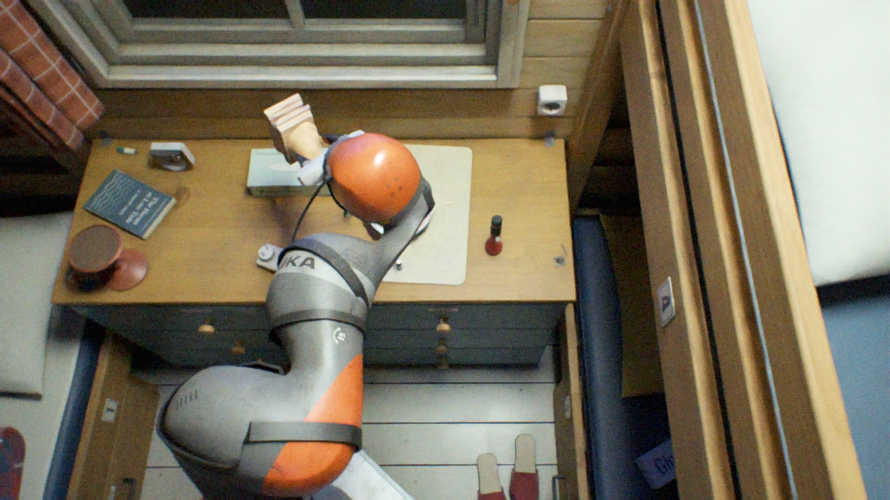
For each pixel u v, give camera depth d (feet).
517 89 5.081
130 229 5.248
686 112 2.898
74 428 5.842
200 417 2.328
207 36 4.675
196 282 5.132
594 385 5.942
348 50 4.731
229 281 5.136
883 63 2.787
